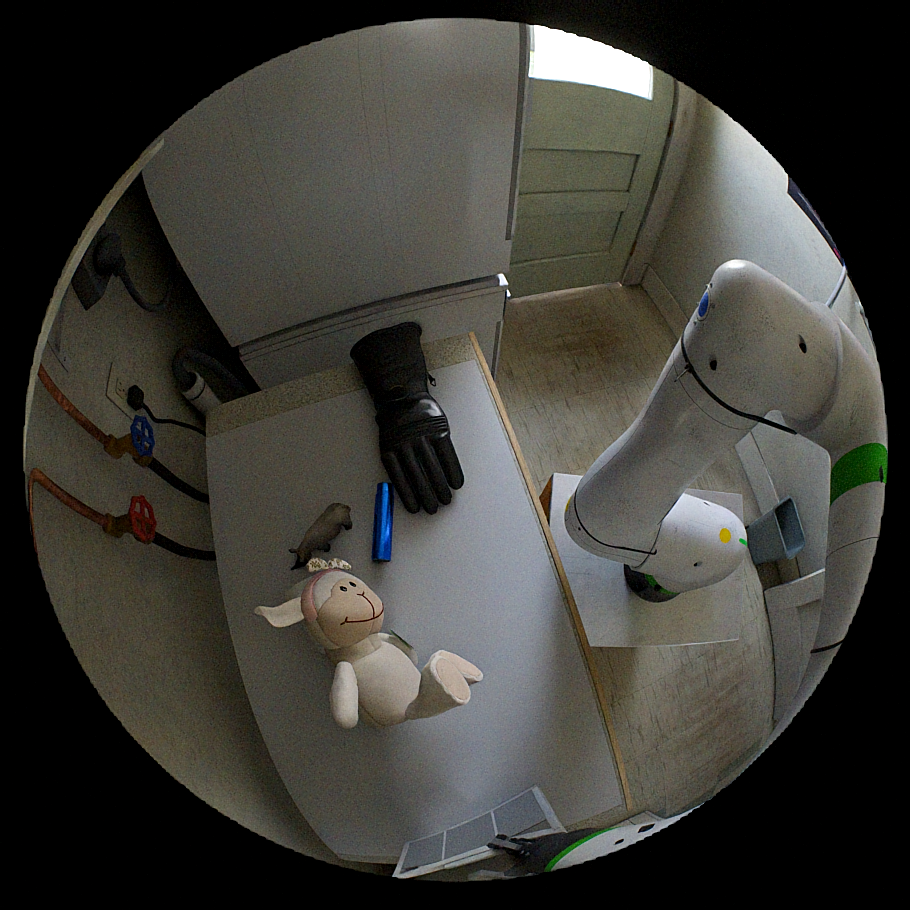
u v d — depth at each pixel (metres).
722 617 0.719
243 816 0.343
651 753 1.195
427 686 0.437
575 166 1.332
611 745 0.527
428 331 1.017
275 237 0.632
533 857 0.207
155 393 0.676
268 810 0.449
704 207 1.350
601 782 0.494
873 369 0.188
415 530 0.673
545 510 0.992
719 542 0.538
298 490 0.698
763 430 1.481
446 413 0.751
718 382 0.275
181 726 0.401
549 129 1.134
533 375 1.836
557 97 0.990
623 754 1.210
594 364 1.860
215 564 0.771
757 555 1.444
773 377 0.237
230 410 0.763
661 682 1.324
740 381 0.258
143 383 0.630
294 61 0.300
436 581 0.642
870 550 0.154
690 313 1.770
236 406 0.766
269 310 0.785
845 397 0.202
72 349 0.381
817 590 1.029
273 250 0.656
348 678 0.447
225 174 0.469
